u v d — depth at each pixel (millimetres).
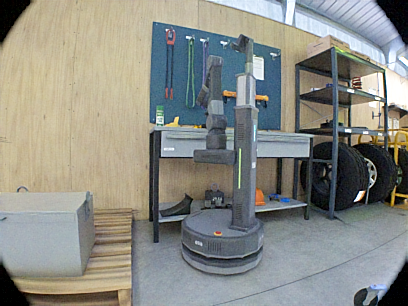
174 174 2066
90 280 806
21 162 1596
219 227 1230
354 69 2447
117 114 1863
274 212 2296
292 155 1916
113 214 1687
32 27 1555
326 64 2392
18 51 1530
